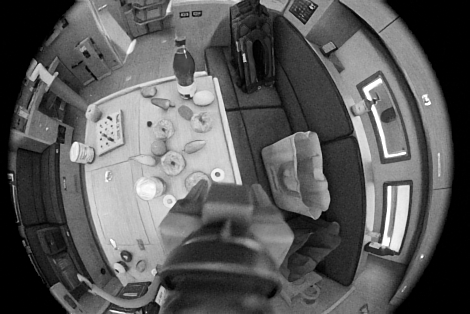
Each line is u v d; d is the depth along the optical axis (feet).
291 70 2.403
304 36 1.776
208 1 1.424
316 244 2.059
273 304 1.809
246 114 2.770
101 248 2.721
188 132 1.629
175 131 1.599
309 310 1.233
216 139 1.685
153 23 3.685
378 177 1.883
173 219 0.219
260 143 2.699
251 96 2.841
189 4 1.399
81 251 1.744
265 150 2.534
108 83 3.554
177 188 1.516
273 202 2.611
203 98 1.539
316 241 2.173
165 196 1.424
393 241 1.071
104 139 1.309
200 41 2.668
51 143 1.577
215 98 1.761
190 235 0.178
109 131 1.337
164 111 1.602
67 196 2.012
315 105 2.139
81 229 2.218
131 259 1.187
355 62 1.656
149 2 2.420
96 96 3.348
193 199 0.356
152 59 4.058
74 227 1.912
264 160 2.587
